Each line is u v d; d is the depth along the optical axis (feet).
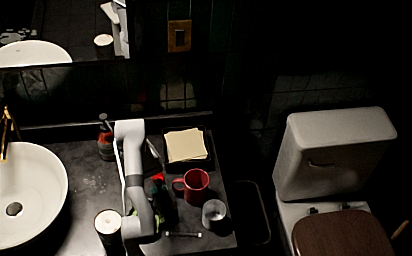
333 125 5.308
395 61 5.098
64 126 4.861
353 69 5.080
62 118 4.855
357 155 5.421
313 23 4.438
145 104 4.922
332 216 5.802
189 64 4.577
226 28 4.298
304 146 5.064
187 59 4.519
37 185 4.556
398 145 6.574
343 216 5.811
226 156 5.982
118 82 4.595
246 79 4.898
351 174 5.777
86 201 4.578
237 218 6.949
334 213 5.843
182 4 3.996
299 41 4.595
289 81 5.048
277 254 6.990
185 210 4.598
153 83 4.697
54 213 4.000
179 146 4.942
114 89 4.662
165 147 5.122
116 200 4.615
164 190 4.658
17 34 3.806
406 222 5.928
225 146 5.800
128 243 3.035
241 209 6.753
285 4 4.194
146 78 4.636
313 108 5.511
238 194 6.447
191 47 4.406
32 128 4.801
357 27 4.580
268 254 6.980
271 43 4.552
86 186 4.700
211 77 4.780
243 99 5.149
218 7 4.090
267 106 5.322
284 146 5.609
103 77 4.503
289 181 5.655
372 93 5.487
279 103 5.317
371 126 5.344
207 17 4.157
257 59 4.692
